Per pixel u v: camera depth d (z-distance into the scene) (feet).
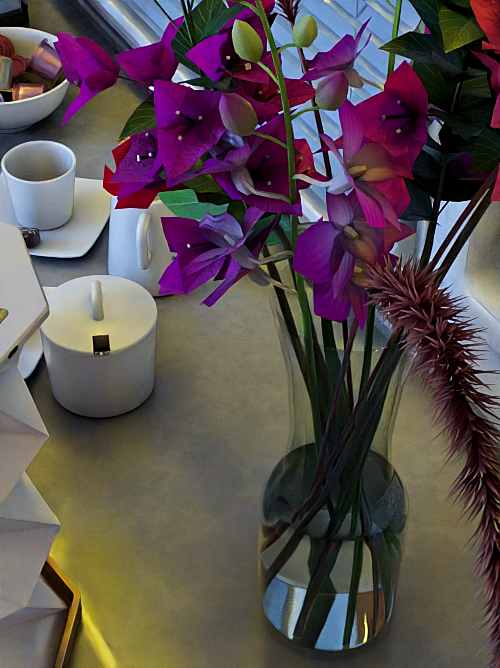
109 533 3.276
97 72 2.161
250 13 2.102
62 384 3.497
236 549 3.247
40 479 3.396
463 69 2.307
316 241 2.100
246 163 2.187
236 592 3.157
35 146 4.078
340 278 2.130
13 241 2.546
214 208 2.724
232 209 2.514
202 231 2.250
